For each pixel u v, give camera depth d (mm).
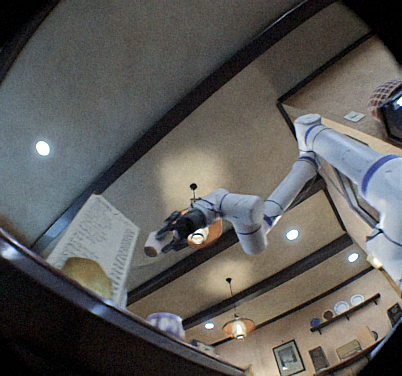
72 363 299
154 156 2220
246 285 3375
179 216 668
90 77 1809
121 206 2515
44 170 2236
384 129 835
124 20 1599
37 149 2106
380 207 500
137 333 256
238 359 3828
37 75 1756
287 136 2169
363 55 1494
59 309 216
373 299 2957
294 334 3509
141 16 1593
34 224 2602
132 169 2284
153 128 1949
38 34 1575
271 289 3259
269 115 2055
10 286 196
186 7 1576
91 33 1628
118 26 1619
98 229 391
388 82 815
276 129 2128
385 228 500
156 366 300
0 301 212
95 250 357
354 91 1271
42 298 205
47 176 2274
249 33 1690
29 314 223
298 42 1726
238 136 2151
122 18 1590
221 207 737
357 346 2525
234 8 1589
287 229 2810
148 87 1885
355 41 1693
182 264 2925
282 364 3263
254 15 1617
